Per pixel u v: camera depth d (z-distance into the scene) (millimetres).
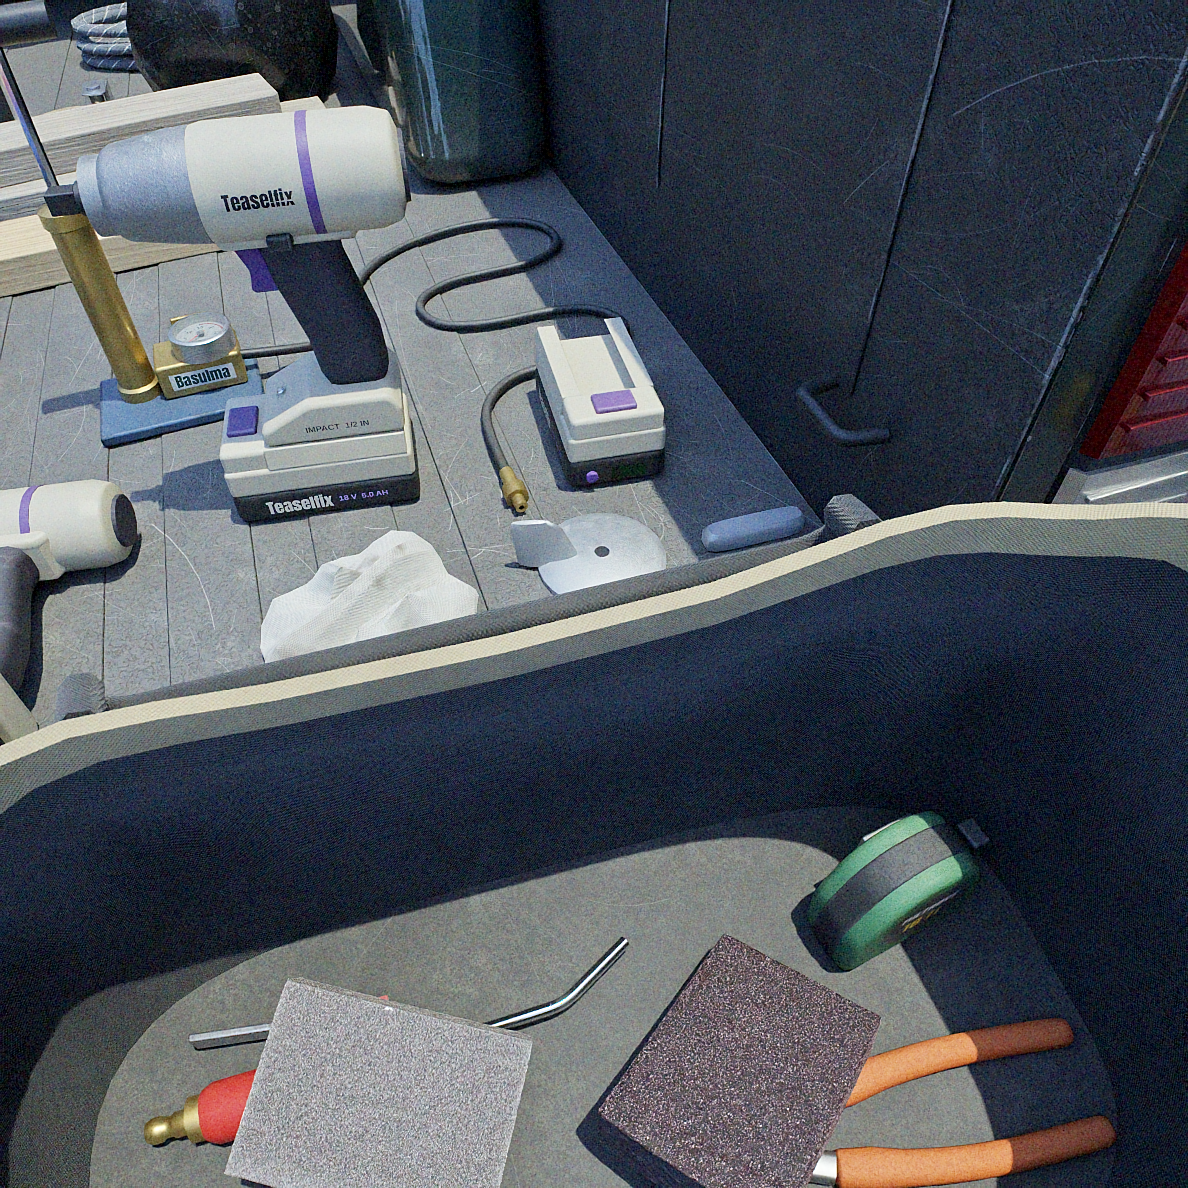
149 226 460
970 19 377
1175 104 302
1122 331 384
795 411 624
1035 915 410
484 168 964
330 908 405
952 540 275
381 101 1003
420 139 930
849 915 373
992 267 407
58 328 785
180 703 243
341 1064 325
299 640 490
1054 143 354
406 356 755
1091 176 341
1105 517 259
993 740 409
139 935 366
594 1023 383
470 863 418
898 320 485
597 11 772
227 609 563
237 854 370
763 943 408
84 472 652
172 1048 373
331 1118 318
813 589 285
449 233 902
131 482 648
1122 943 366
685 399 721
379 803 370
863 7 437
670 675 321
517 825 417
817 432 602
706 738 421
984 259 410
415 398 715
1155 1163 331
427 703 277
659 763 424
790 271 575
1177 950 341
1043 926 405
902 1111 360
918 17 403
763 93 553
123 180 444
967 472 463
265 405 586
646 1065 334
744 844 441
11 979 323
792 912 418
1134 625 292
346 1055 327
